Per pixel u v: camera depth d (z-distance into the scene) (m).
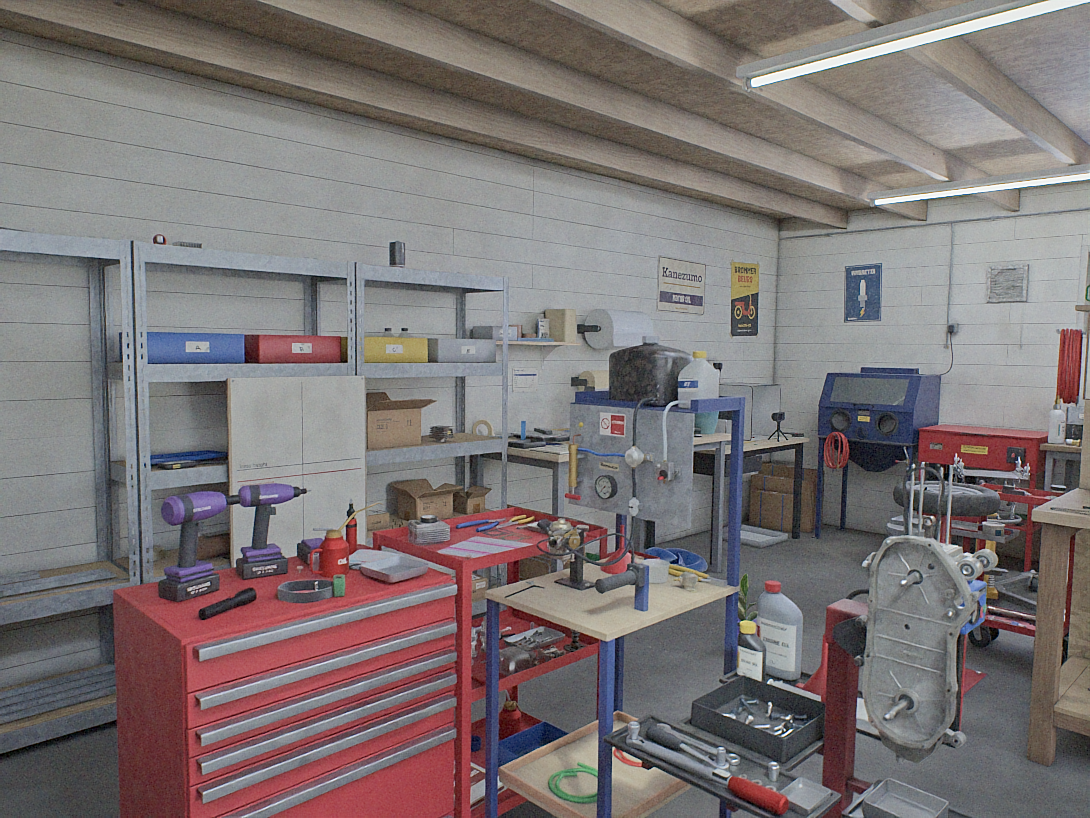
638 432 2.057
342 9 2.454
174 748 1.633
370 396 3.978
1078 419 4.984
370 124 3.912
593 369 5.189
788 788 1.506
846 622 1.591
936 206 5.821
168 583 1.814
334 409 3.406
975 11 2.200
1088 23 2.682
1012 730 3.006
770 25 2.733
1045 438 5.080
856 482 6.346
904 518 1.509
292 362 3.332
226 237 3.452
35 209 2.948
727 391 5.830
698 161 4.714
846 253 6.317
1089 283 5.238
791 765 1.602
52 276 3.001
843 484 6.341
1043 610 2.733
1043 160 4.579
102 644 3.202
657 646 3.811
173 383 3.337
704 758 1.615
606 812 1.794
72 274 3.047
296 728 1.727
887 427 5.622
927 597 1.470
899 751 1.521
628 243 5.353
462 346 3.965
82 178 3.050
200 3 2.617
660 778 2.094
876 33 2.396
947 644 1.430
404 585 1.955
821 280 6.477
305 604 1.802
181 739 1.601
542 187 4.758
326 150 3.756
